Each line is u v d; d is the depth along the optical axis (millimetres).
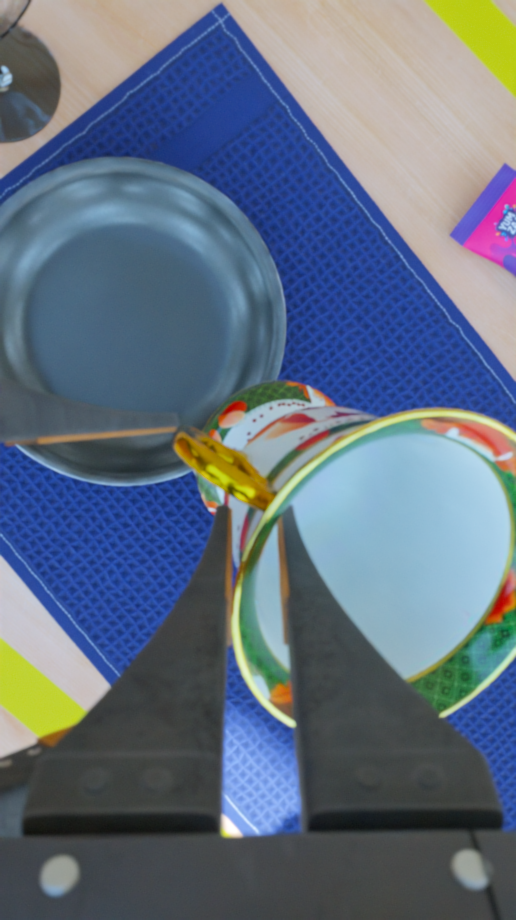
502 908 111
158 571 517
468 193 526
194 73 500
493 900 112
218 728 147
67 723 519
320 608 177
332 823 132
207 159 504
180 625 172
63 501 508
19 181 494
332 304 518
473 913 110
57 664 517
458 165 524
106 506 511
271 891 113
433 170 522
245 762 530
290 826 535
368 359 522
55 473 506
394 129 518
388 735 144
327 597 181
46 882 113
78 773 136
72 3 494
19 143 495
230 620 187
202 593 183
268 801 533
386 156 519
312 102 512
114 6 496
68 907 111
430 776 135
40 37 493
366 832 123
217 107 503
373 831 133
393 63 516
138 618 517
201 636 169
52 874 115
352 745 142
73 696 519
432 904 112
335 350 520
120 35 498
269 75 505
